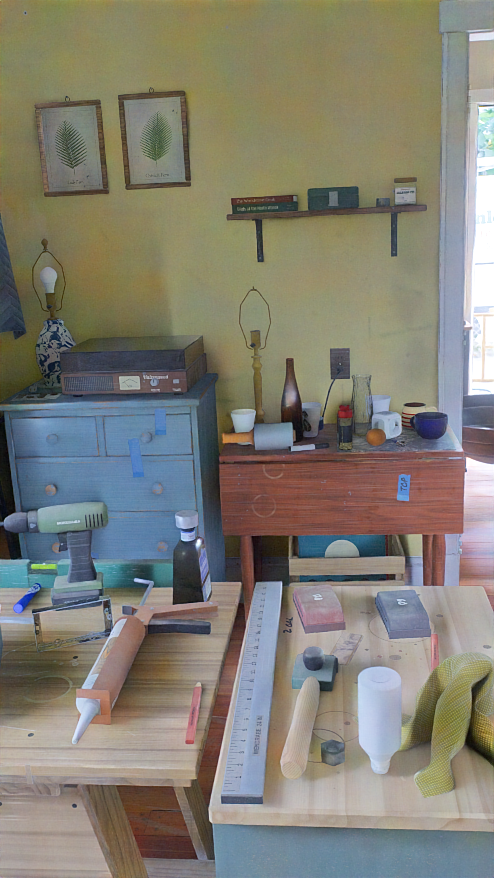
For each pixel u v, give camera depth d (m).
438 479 2.601
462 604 1.473
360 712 1.018
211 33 2.789
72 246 3.021
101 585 1.524
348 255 2.936
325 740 1.111
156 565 1.587
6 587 1.631
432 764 1.012
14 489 2.757
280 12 2.751
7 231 3.030
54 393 2.765
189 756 1.092
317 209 2.759
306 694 1.161
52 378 2.896
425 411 2.855
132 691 1.250
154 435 2.660
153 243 2.990
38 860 1.197
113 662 1.232
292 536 2.951
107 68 2.849
